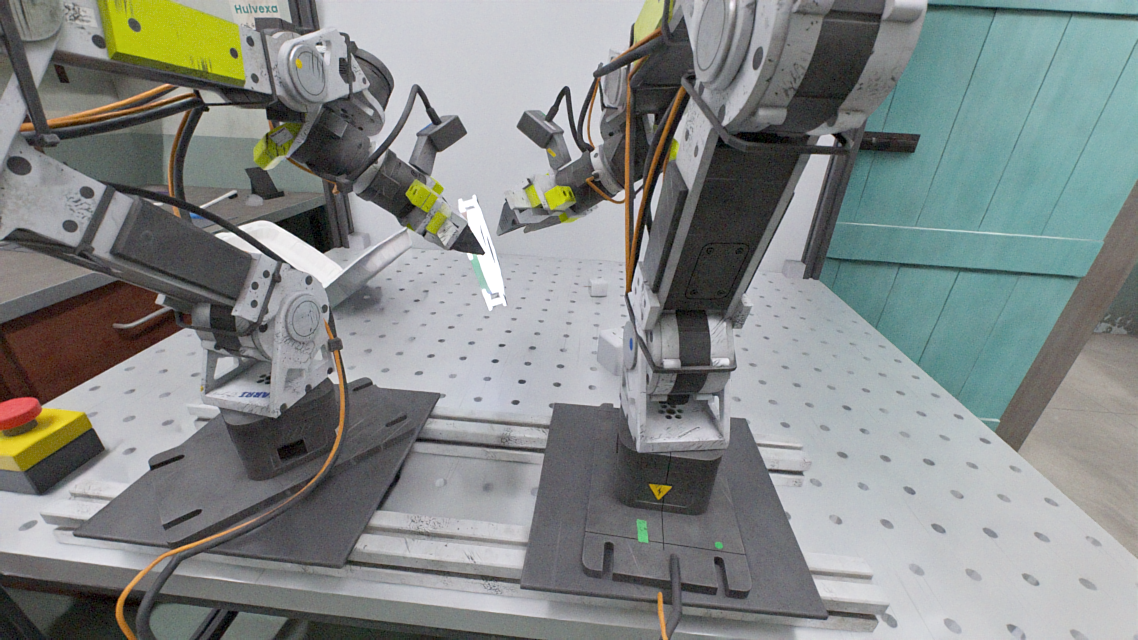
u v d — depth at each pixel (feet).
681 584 1.085
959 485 1.650
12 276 2.629
